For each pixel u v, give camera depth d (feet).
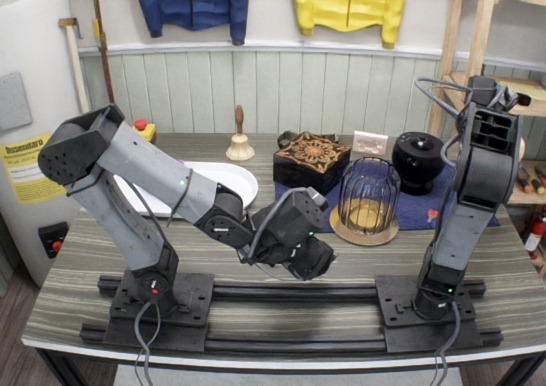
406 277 2.908
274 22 5.172
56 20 4.144
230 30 4.969
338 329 2.724
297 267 2.489
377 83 5.612
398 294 2.751
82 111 5.013
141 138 2.034
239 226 2.119
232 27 4.906
